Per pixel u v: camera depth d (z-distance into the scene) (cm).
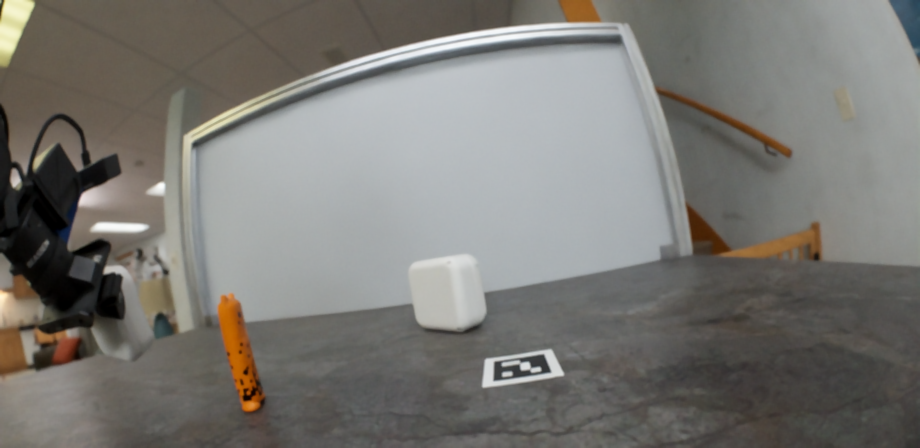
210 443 16.1
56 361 126.8
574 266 73.4
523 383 23.0
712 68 111.8
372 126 78.1
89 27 55.7
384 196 77.9
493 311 52.4
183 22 97.0
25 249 9.3
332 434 18.5
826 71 44.2
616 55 71.0
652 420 13.7
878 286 11.1
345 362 35.4
